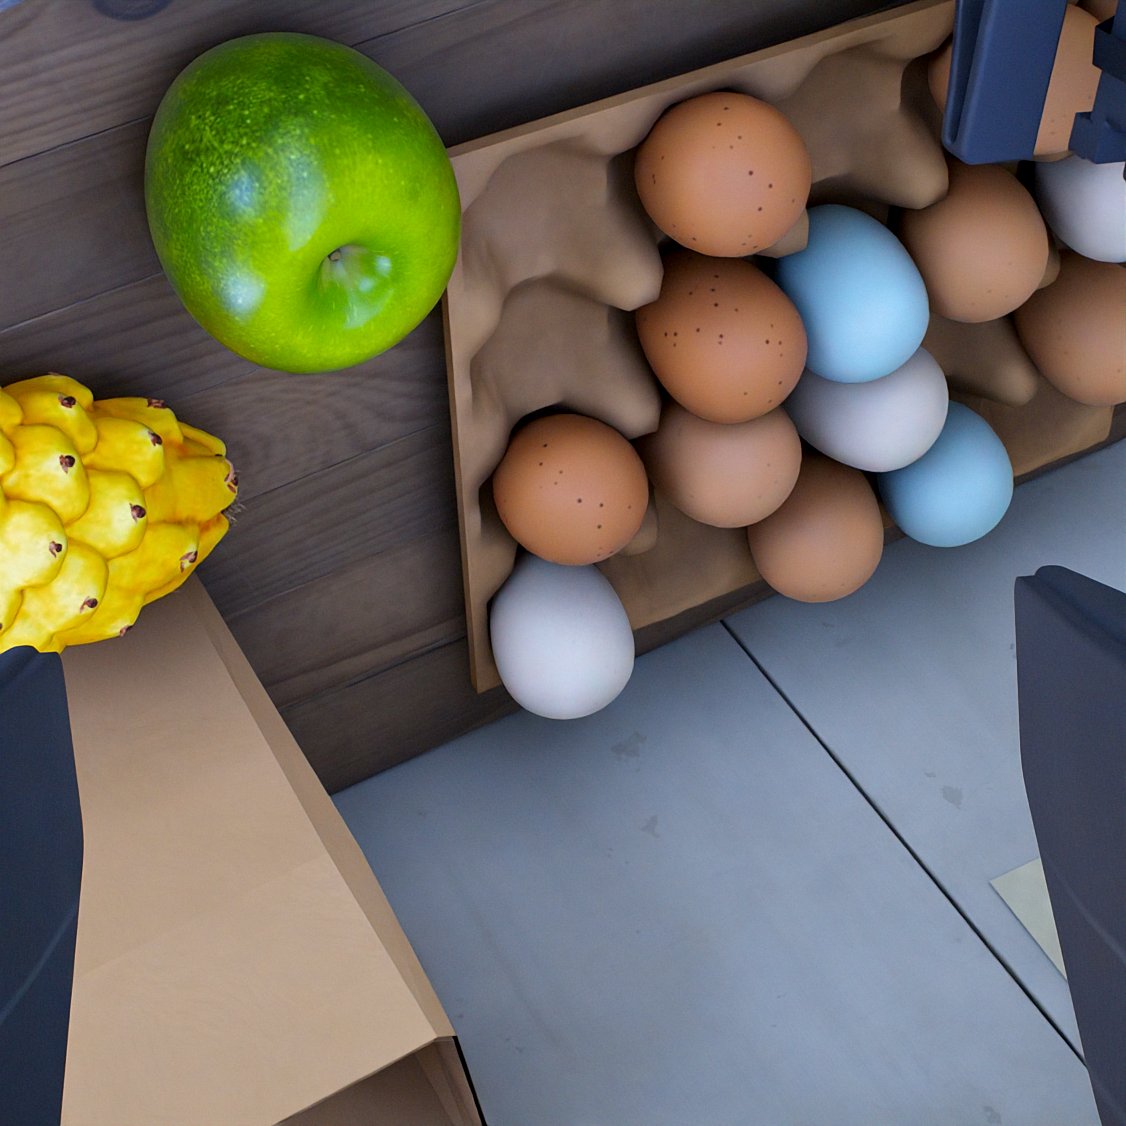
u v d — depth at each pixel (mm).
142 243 538
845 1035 639
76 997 512
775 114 557
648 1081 633
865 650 744
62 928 114
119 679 580
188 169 478
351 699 687
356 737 700
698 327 592
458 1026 651
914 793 700
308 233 475
